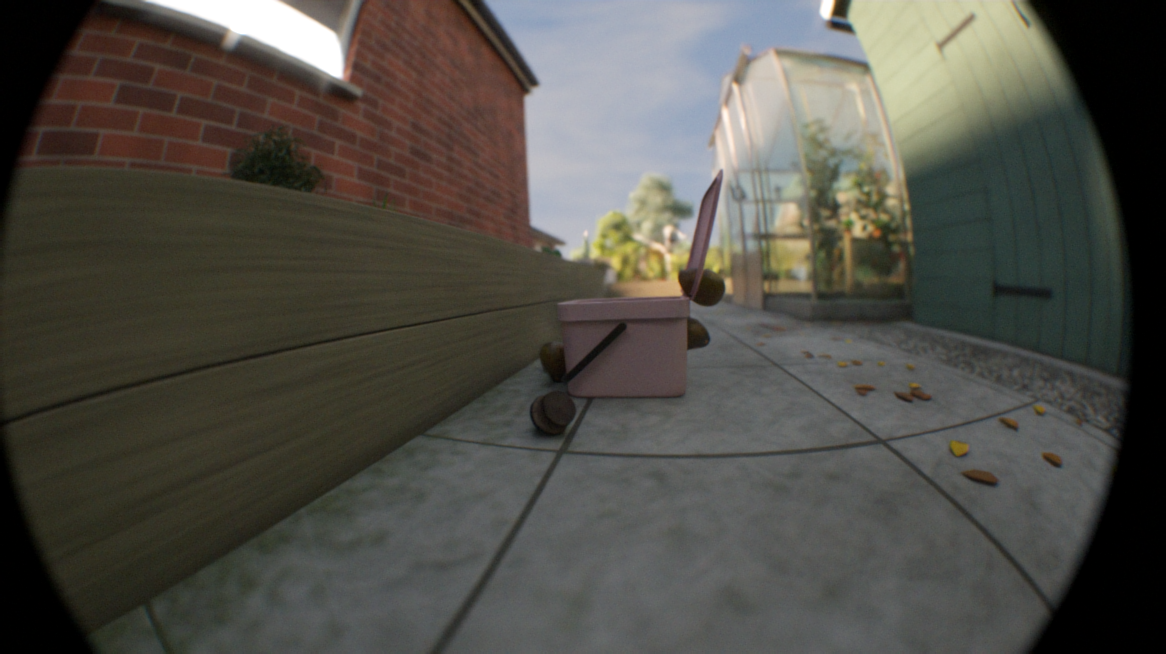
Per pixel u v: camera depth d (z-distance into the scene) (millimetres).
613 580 198
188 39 264
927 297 953
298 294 287
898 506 181
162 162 360
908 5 396
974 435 207
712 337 1227
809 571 160
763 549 199
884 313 1324
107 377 85
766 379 636
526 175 2979
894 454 261
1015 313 402
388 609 160
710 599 164
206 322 184
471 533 258
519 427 509
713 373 728
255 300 236
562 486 336
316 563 188
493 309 750
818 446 334
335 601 155
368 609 156
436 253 540
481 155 2117
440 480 349
